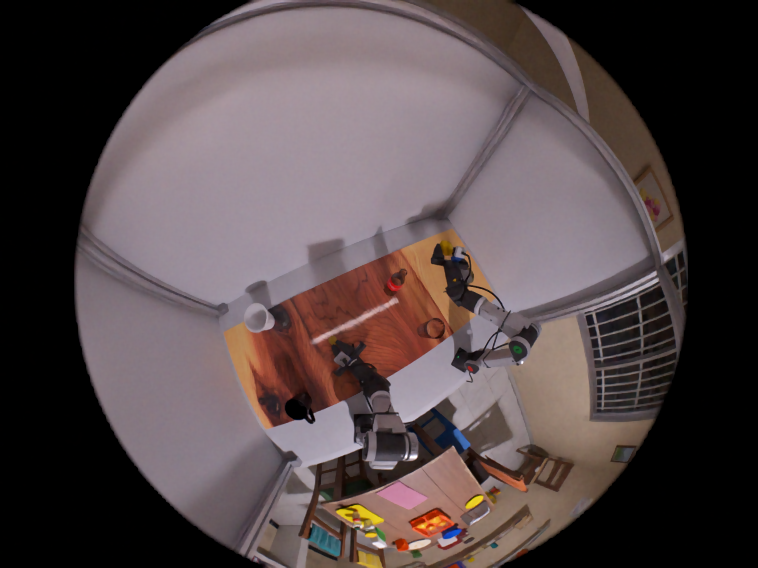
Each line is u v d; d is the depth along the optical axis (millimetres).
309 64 116
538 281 571
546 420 961
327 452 467
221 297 531
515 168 459
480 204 704
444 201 830
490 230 720
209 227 282
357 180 452
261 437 404
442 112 314
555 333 882
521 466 1001
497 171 537
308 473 875
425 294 759
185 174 144
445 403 1324
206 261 351
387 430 255
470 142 464
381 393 392
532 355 1141
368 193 528
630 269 150
